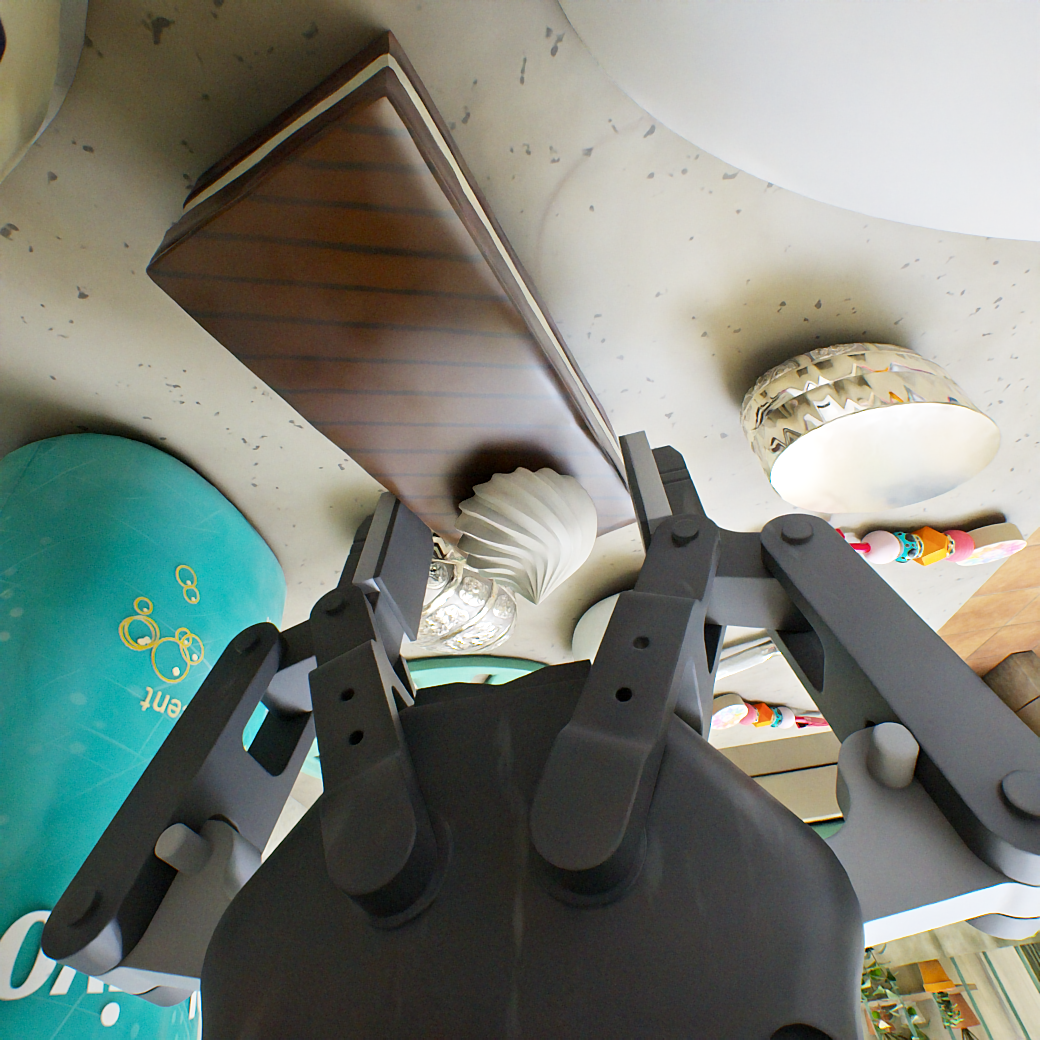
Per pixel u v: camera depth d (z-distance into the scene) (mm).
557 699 91
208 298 103
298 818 481
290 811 468
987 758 68
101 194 126
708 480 223
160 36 108
